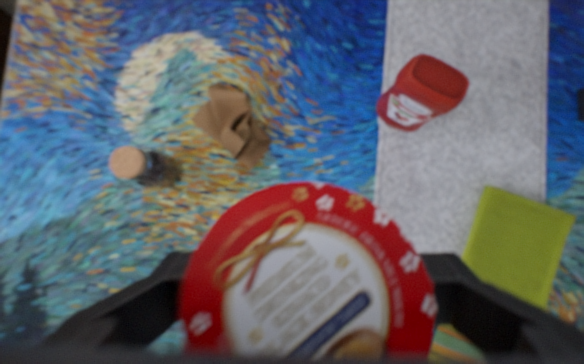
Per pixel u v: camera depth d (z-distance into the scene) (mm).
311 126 495
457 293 80
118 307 72
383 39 509
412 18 508
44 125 500
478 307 75
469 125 488
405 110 390
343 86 501
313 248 77
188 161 491
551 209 451
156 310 82
